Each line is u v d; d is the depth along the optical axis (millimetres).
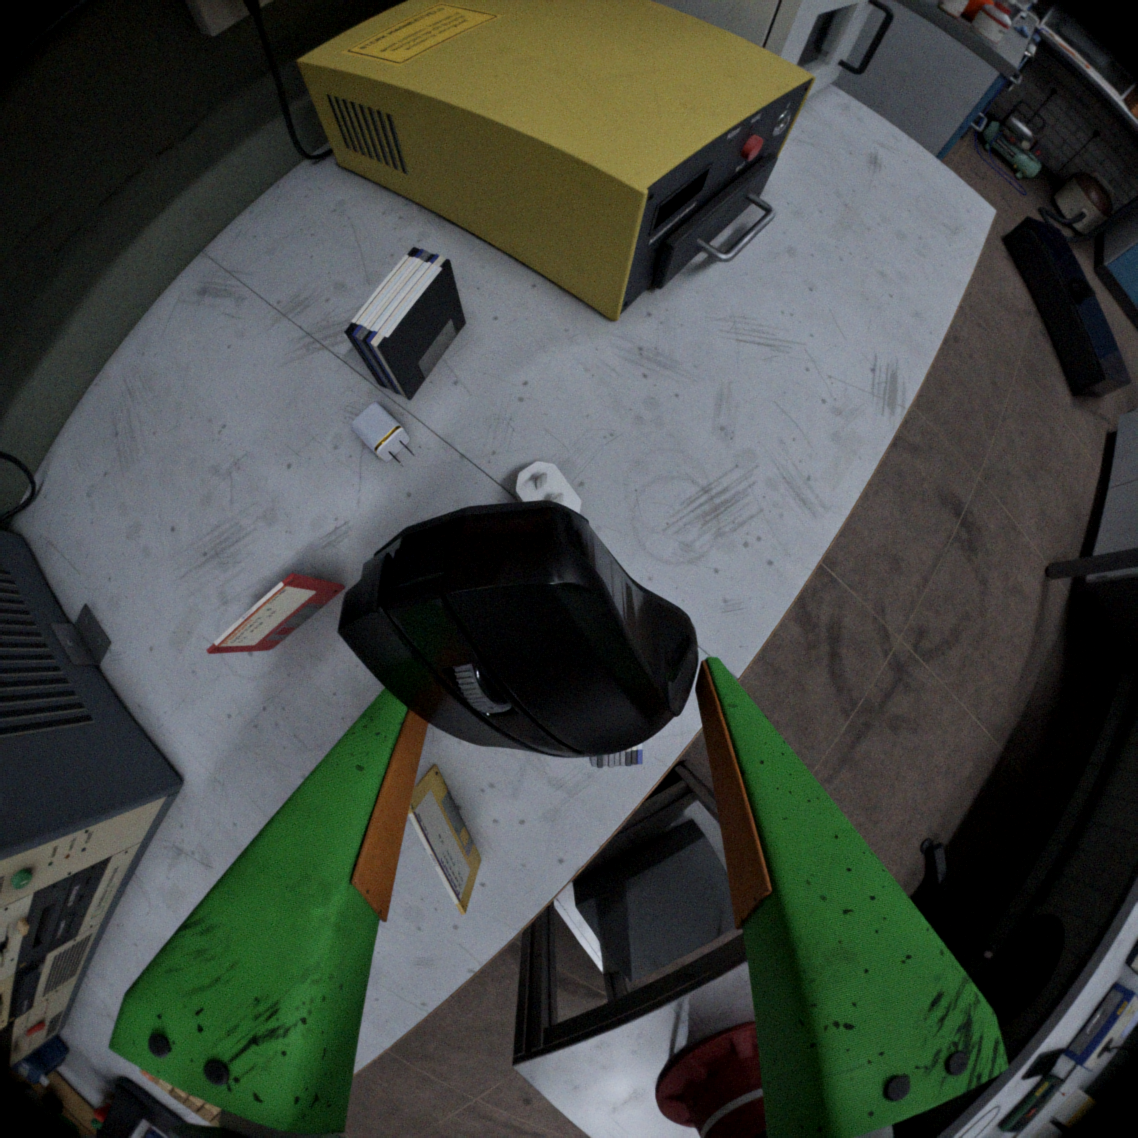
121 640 394
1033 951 636
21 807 194
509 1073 1006
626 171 276
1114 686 1135
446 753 397
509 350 437
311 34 316
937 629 1188
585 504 423
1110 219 1111
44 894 211
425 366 416
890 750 1147
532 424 430
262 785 386
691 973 454
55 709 291
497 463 425
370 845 87
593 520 422
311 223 450
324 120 377
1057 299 1232
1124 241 1174
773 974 69
